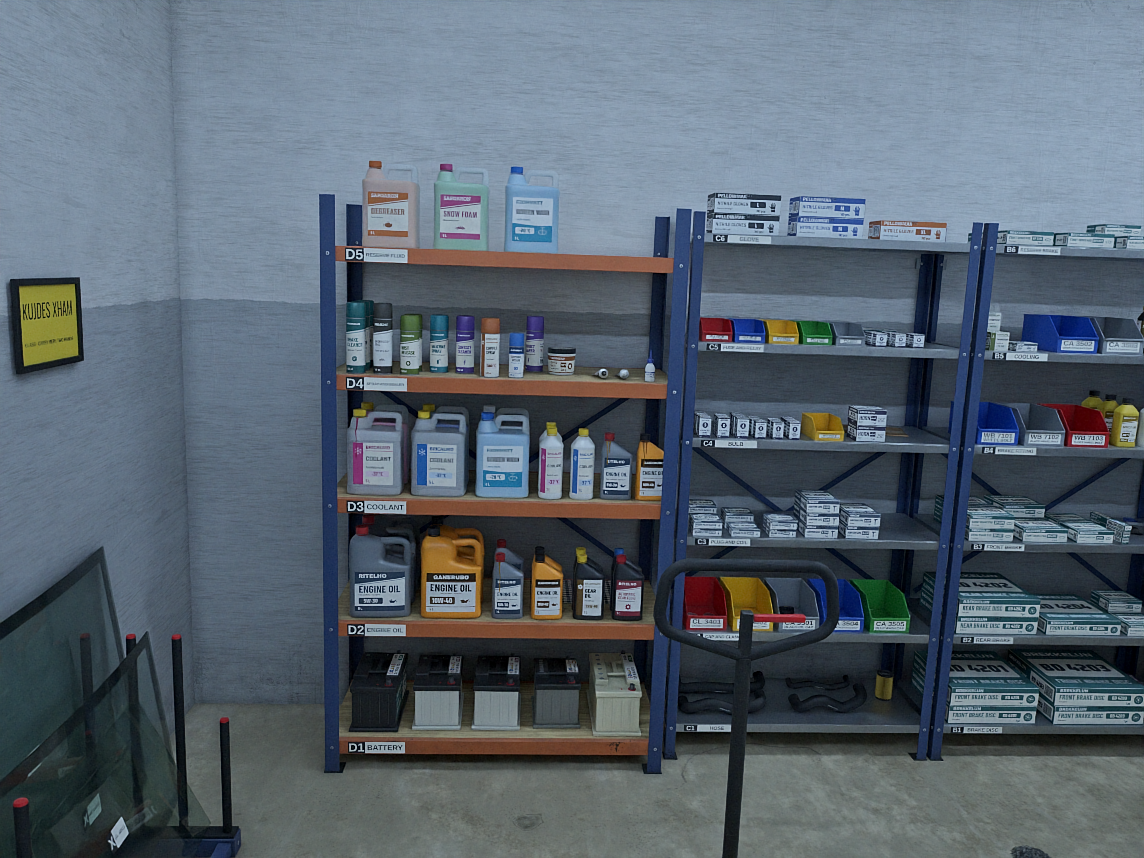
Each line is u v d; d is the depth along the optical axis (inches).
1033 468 147.45
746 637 75.47
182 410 137.79
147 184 122.96
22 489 94.01
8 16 89.27
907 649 151.57
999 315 130.10
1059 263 142.05
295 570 143.71
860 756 137.51
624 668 136.49
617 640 148.56
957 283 141.72
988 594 135.96
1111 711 138.22
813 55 134.85
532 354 129.94
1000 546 132.17
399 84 132.42
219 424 139.24
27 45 92.77
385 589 126.12
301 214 134.72
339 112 132.62
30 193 94.06
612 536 145.56
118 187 114.26
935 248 124.42
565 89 133.77
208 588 143.44
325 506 121.72
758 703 136.60
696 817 120.63
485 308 138.46
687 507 128.53
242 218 134.37
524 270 137.83
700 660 149.92
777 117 136.06
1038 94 137.55
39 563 97.73
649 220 137.58
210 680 145.98
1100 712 138.12
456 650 147.36
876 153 137.73
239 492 141.15
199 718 141.68
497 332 121.42
